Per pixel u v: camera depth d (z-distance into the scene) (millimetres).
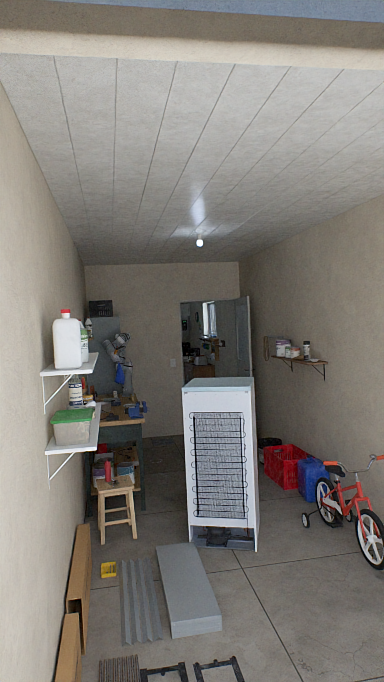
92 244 5044
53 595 2178
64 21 921
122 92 1719
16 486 1515
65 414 2343
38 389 2065
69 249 4254
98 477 4455
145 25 946
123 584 3149
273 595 2989
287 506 4355
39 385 2099
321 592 2997
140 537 3872
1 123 1585
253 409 3778
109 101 1784
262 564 3365
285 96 1811
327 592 2994
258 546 3629
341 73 1655
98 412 2988
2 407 1383
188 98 1790
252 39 1011
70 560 2968
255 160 2546
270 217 4068
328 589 3026
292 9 938
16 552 1464
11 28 935
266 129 2126
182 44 1017
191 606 2761
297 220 4255
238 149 2365
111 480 3878
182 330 12056
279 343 5205
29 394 1838
